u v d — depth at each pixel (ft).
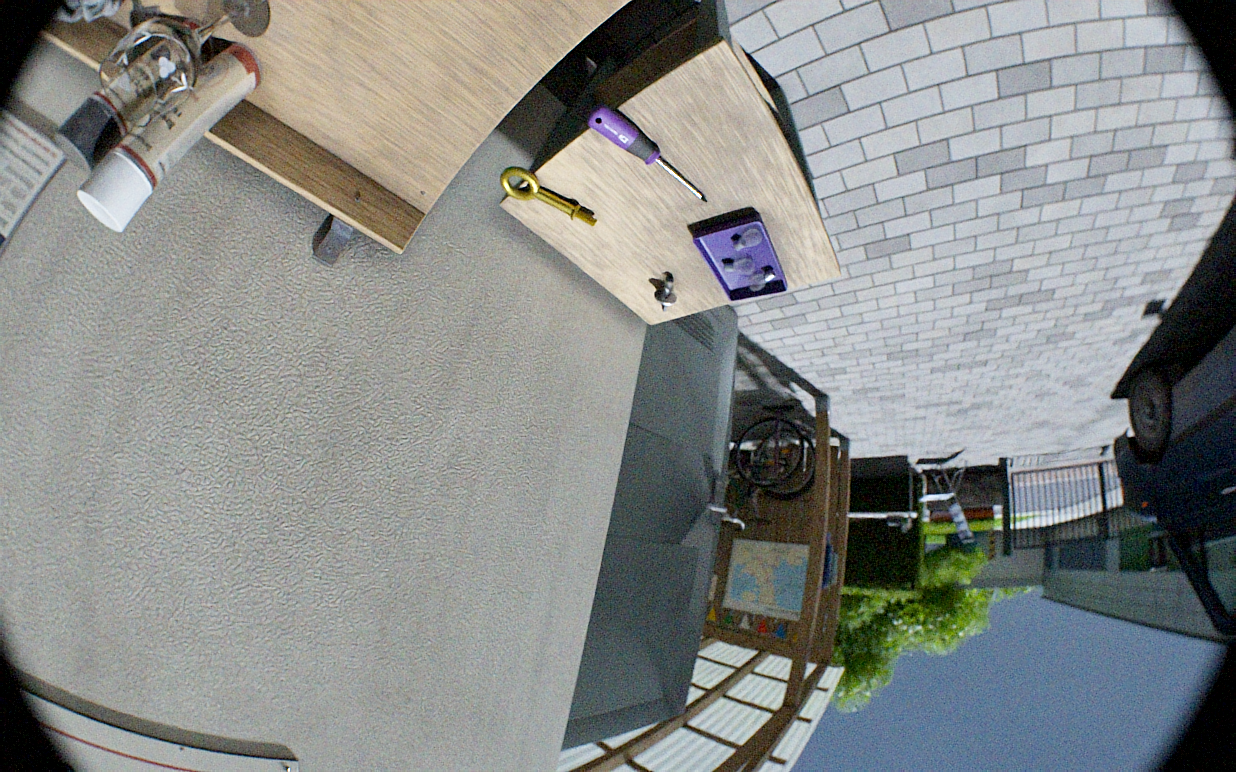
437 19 0.628
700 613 4.259
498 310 1.833
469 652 1.399
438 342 1.568
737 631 10.678
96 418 0.454
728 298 2.051
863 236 3.910
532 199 1.706
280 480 0.987
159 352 0.671
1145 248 1.560
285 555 0.940
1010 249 3.025
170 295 0.703
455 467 1.553
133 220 0.546
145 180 0.429
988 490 11.288
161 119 0.396
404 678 1.140
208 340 0.825
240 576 0.787
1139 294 2.079
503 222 1.907
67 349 0.361
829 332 6.028
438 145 1.057
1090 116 1.117
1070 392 4.937
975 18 1.190
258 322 0.980
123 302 0.549
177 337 0.729
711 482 4.823
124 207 0.389
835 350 6.510
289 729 0.697
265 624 0.802
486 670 1.434
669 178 1.453
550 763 1.519
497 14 0.628
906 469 13.549
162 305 0.679
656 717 3.425
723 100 1.059
